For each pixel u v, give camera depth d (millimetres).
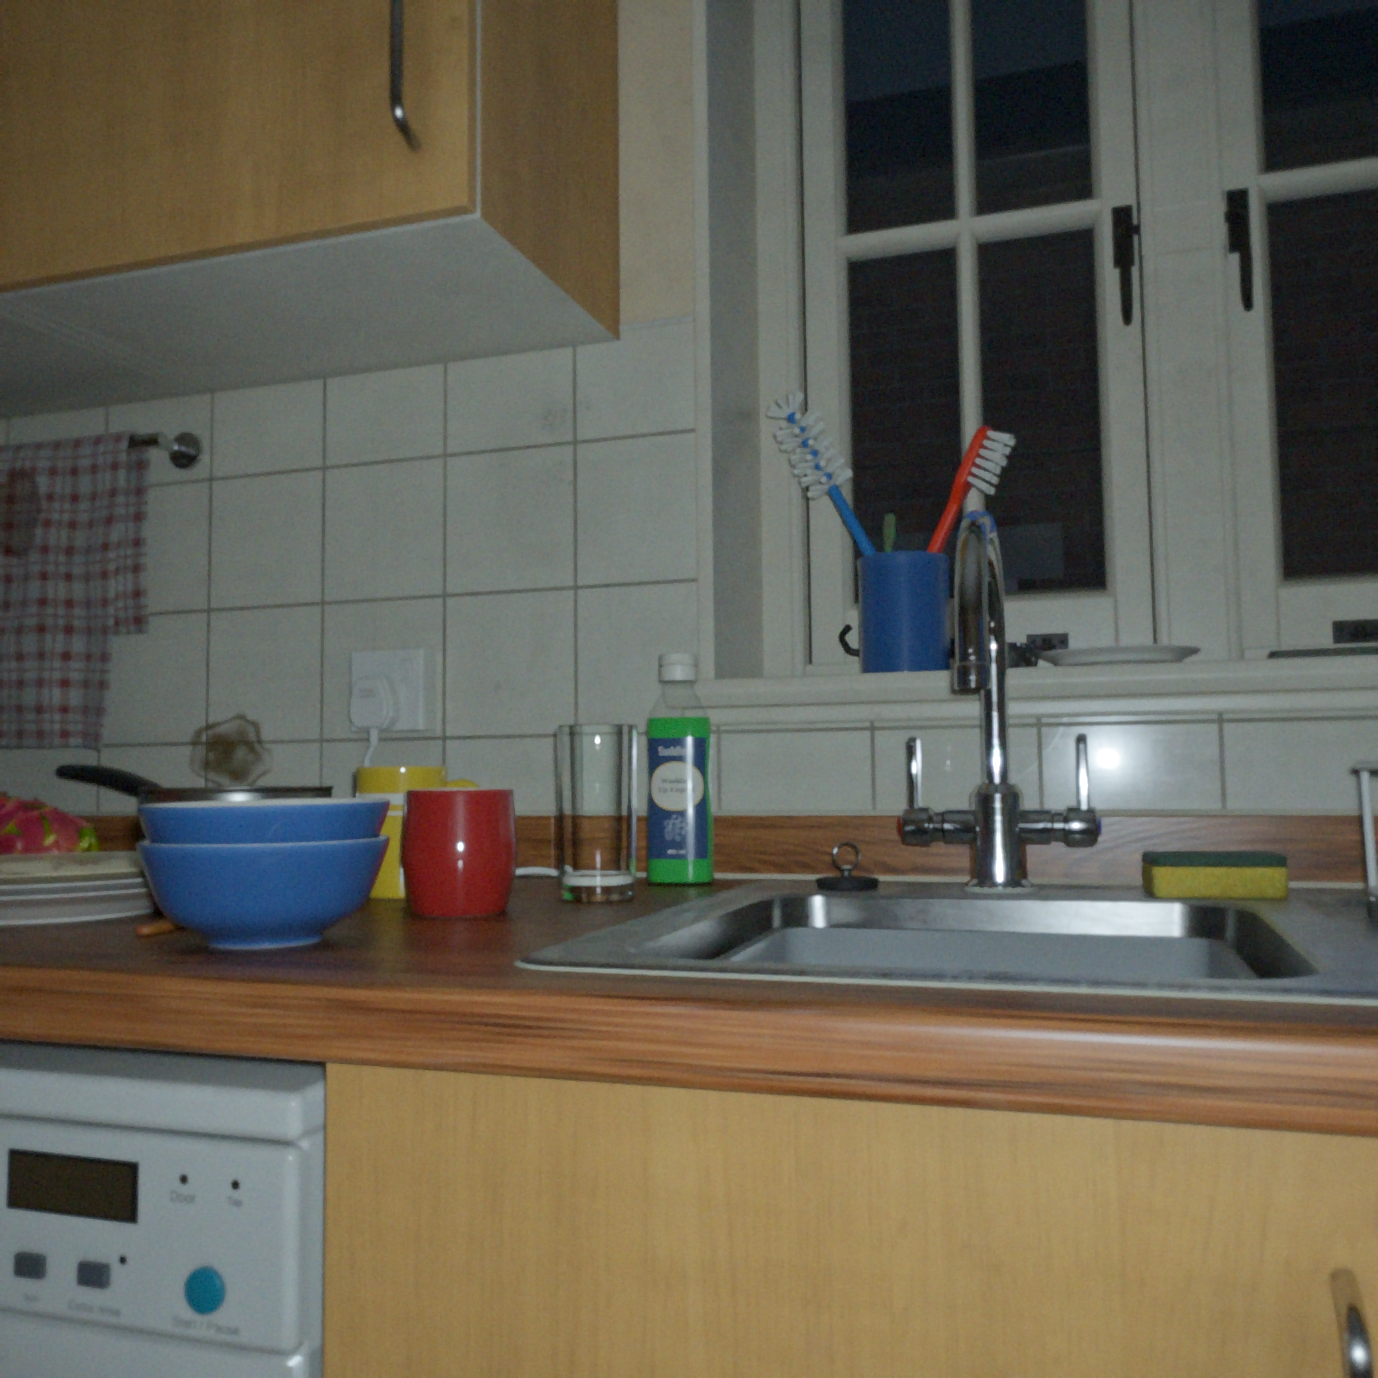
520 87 1052
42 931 821
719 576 1234
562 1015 567
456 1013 583
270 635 1367
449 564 1303
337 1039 603
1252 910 867
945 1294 526
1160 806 1070
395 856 1004
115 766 1422
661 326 1245
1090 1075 495
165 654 1410
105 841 1406
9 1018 666
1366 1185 480
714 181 1263
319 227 999
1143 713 1070
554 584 1263
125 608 1393
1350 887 1008
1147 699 1069
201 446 1409
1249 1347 489
